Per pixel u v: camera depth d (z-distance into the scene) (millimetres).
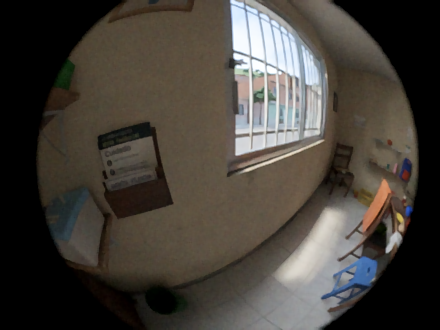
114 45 86
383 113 573
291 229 1156
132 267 300
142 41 133
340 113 1490
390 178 595
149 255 345
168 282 483
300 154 751
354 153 1409
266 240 1026
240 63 326
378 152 881
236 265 834
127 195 200
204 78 273
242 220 603
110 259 220
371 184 1068
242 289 593
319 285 405
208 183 398
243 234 682
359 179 1346
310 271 599
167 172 308
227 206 492
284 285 555
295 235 1064
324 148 1225
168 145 288
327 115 1000
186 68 236
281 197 795
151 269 370
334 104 1120
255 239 846
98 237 123
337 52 670
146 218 305
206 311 373
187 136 309
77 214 80
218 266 717
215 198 439
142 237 310
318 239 917
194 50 222
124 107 190
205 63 255
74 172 127
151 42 149
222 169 411
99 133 167
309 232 1049
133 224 281
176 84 242
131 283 302
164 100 242
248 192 539
